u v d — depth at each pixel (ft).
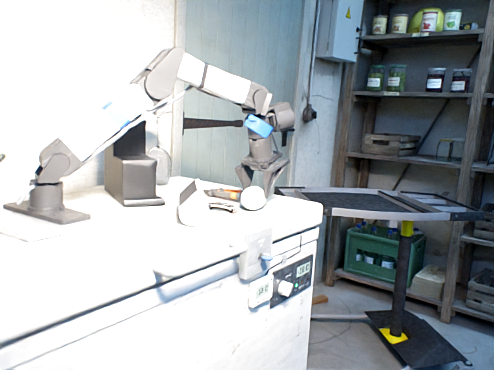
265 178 3.907
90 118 3.301
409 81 10.074
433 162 8.532
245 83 3.693
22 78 4.347
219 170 6.801
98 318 2.581
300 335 4.616
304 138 8.666
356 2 8.594
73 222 3.113
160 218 3.587
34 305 2.230
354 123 10.318
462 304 8.732
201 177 6.506
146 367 2.945
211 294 3.359
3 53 4.194
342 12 8.236
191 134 6.210
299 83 8.119
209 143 6.530
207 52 6.218
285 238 4.140
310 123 8.759
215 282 3.393
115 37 5.054
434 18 8.462
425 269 9.457
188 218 3.368
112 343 2.691
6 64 4.225
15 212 3.316
